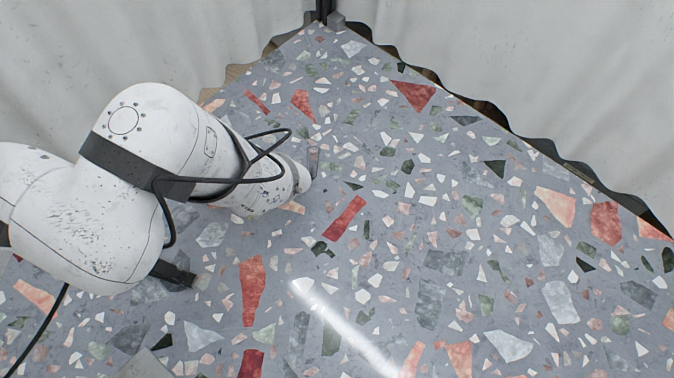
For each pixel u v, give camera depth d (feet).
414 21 2.586
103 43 1.989
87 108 2.228
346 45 2.944
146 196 1.010
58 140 2.080
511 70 2.462
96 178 0.966
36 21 1.760
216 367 1.979
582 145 2.411
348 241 2.282
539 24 2.147
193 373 1.965
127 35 2.104
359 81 2.796
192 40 2.409
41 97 1.921
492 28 2.273
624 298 2.169
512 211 2.385
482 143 2.592
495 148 2.577
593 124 2.258
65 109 2.087
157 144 0.998
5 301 2.092
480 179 2.475
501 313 2.123
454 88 2.737
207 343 2.027
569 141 2.451
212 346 2.022
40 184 1.005
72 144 2.159
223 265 2.206
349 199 2.397
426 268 2.222
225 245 2.256
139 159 0.974
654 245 2.308
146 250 1.046
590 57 2.023
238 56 2.786
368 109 2.691
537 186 2.462
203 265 2.203
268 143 2.558
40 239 0.967
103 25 1.941
